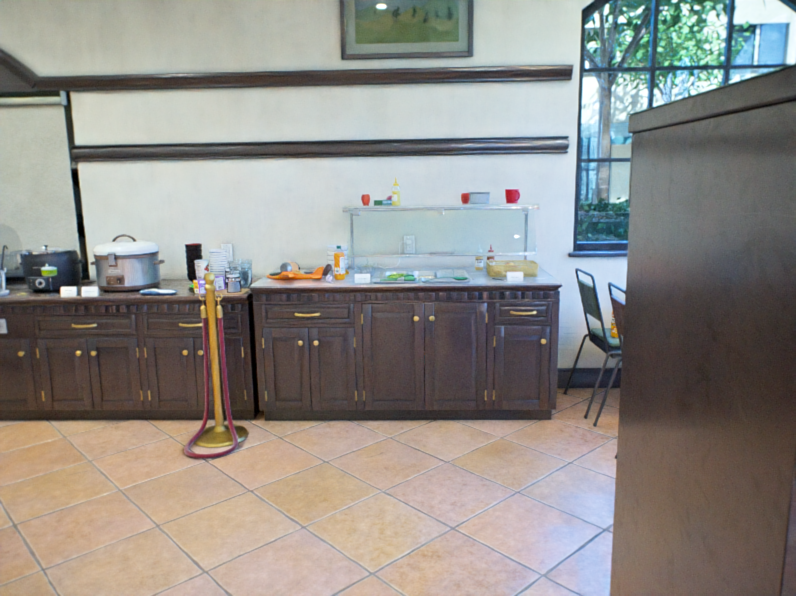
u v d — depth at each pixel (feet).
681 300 2.727
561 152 13.524
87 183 14.050
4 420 13.066
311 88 13.510
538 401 12.377
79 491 9.991
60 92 13.500
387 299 12.073
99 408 12.778
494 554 8.143
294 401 12.547
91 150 13.835
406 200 13.889
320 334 12.268
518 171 13.693
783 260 1.965
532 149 13.536
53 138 13.832
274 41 13.355
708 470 2.488
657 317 3.002
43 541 8.606
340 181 13.858
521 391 12.356
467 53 13.192
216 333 11.631
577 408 13.221
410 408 12.492
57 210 14.128
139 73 13.569
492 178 13.739
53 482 10.308
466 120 13.528
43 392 12.748
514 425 12.370
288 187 13.920
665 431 2.918
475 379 12.359
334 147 13.647
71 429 12.530
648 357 3.124
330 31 13.281
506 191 12.772
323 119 13.622
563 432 11.991
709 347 2.469
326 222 14.037
